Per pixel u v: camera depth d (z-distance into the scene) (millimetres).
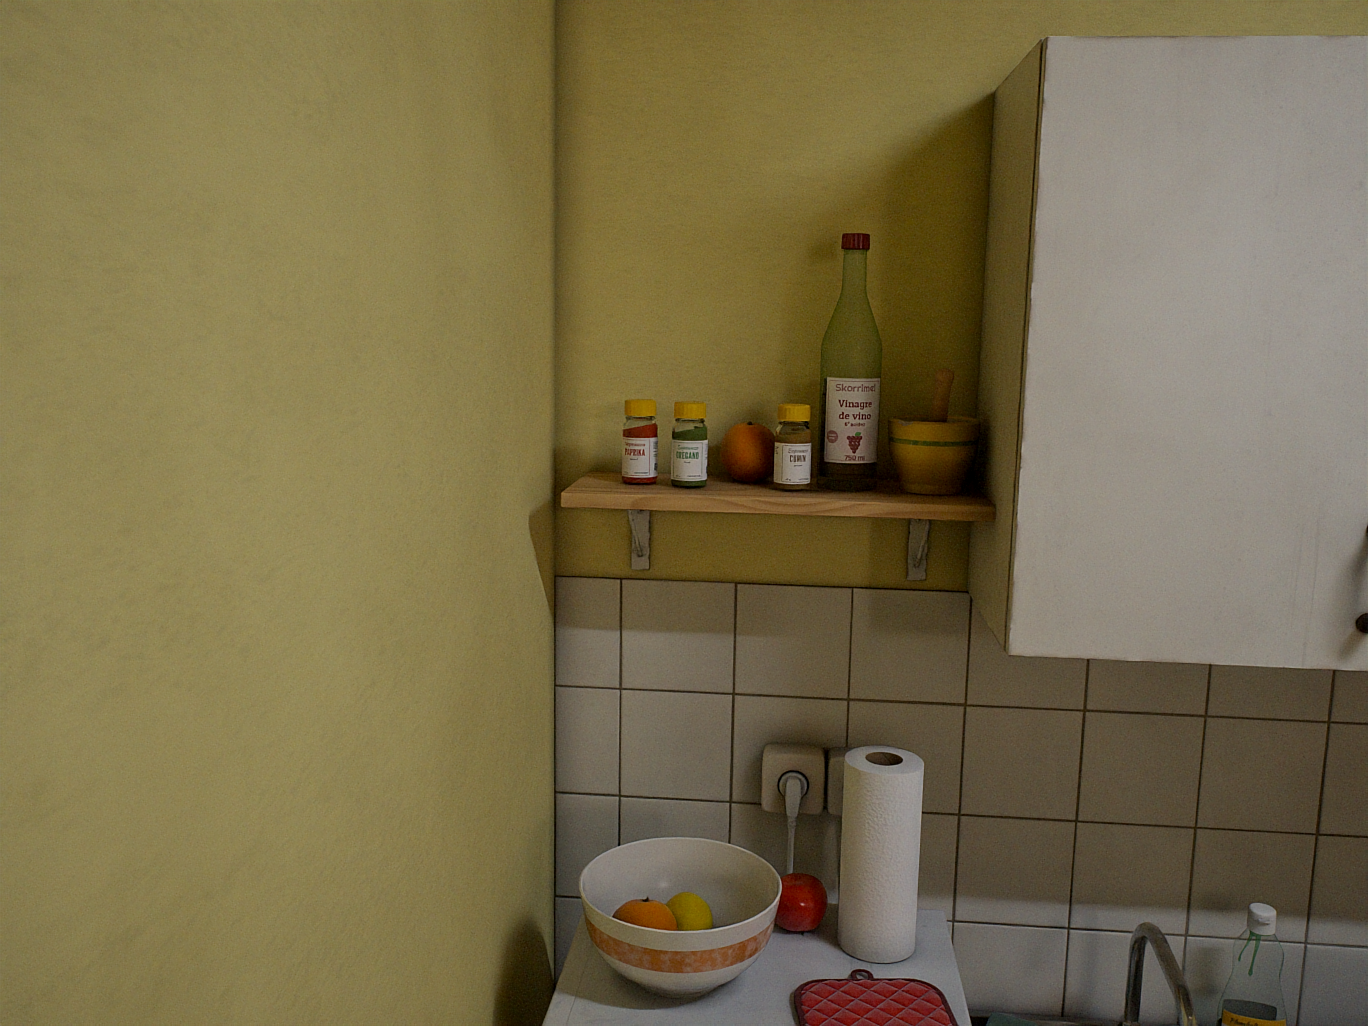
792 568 1587
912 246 1509
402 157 952
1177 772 1573
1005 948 1632
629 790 1649
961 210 1496
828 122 1495
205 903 667
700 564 1598
